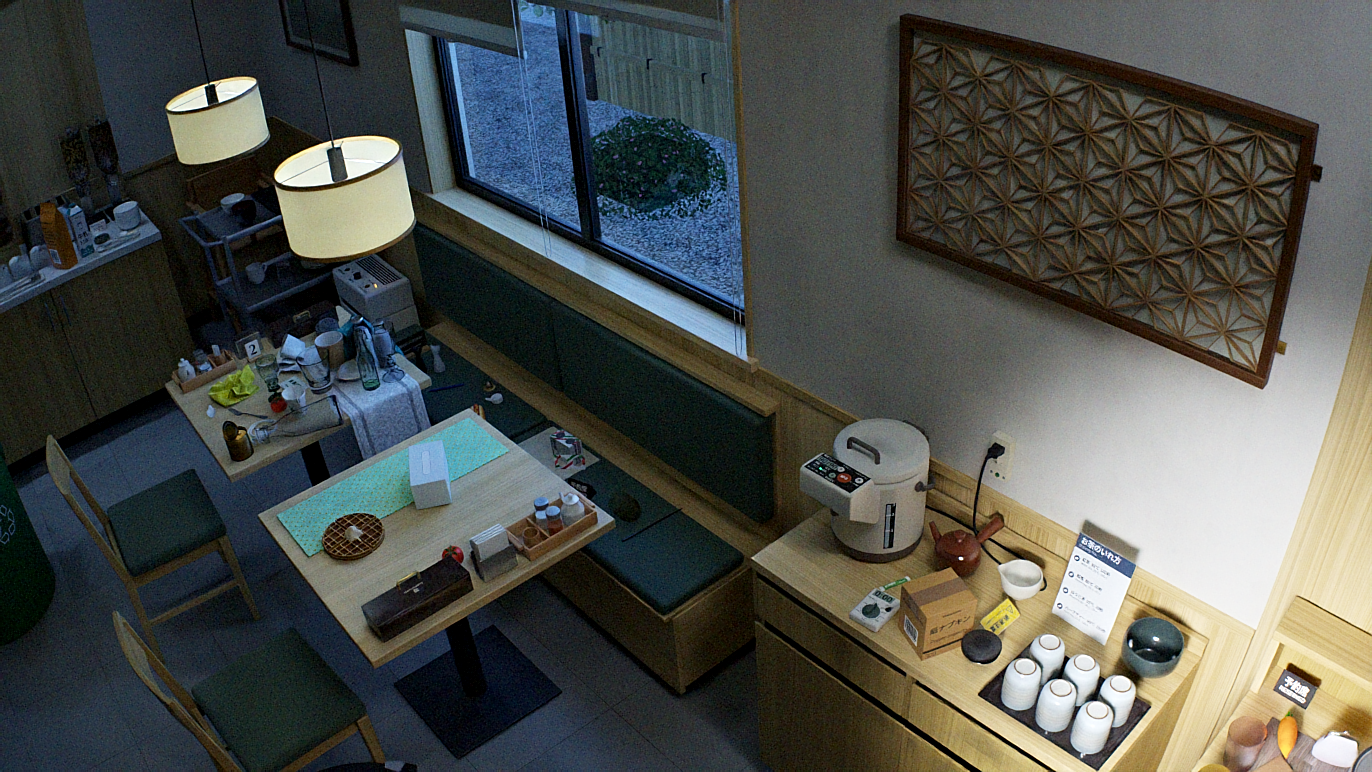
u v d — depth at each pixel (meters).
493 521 2.792
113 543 3.283
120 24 4.477
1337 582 1.699
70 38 4.312
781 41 2.290
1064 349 2.039
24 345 4.109
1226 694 2.015
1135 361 1.913
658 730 3.043
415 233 4.119
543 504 2.701
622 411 3.383
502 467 2.991
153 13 4.578
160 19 4.618
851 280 2.445
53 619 3.507
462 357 4.059
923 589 2.096
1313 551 1.726
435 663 3.299
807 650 2.618
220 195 5.070
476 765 2.961
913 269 2.277
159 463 4.354
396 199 2.256
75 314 4.248
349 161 2.411
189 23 4.736
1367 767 1.505
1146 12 1.595
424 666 3.289
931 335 2.316
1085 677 1.909
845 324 2.524
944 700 2.201
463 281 3.938
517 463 3.002
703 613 2.991
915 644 2.113
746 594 3.103
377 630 2.424
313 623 3.491
